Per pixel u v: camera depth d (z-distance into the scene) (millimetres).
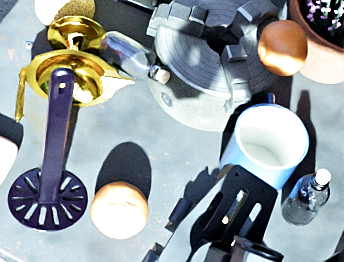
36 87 1003
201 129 1043
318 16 1060
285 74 976
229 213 995
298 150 972
